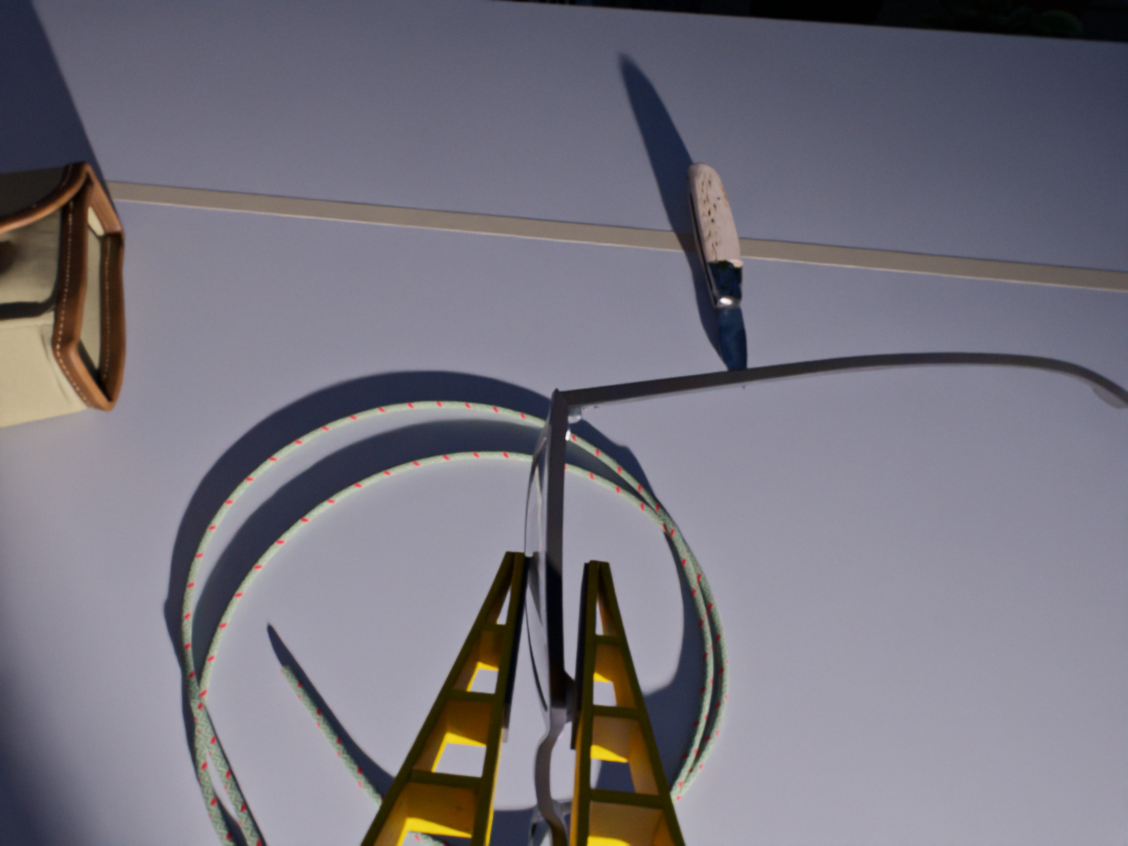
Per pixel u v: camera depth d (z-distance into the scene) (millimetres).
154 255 522
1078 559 402
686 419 450
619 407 454
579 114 621
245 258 521
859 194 568
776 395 461
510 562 166
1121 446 443
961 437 445
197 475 424
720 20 707
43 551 397
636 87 644
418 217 547
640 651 371
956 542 407
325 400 454
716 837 326
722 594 389
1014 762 345
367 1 718
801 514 415
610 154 592
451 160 585
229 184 565
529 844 186
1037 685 365
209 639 372
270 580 389
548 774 153
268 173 573
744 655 371
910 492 424
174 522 407
